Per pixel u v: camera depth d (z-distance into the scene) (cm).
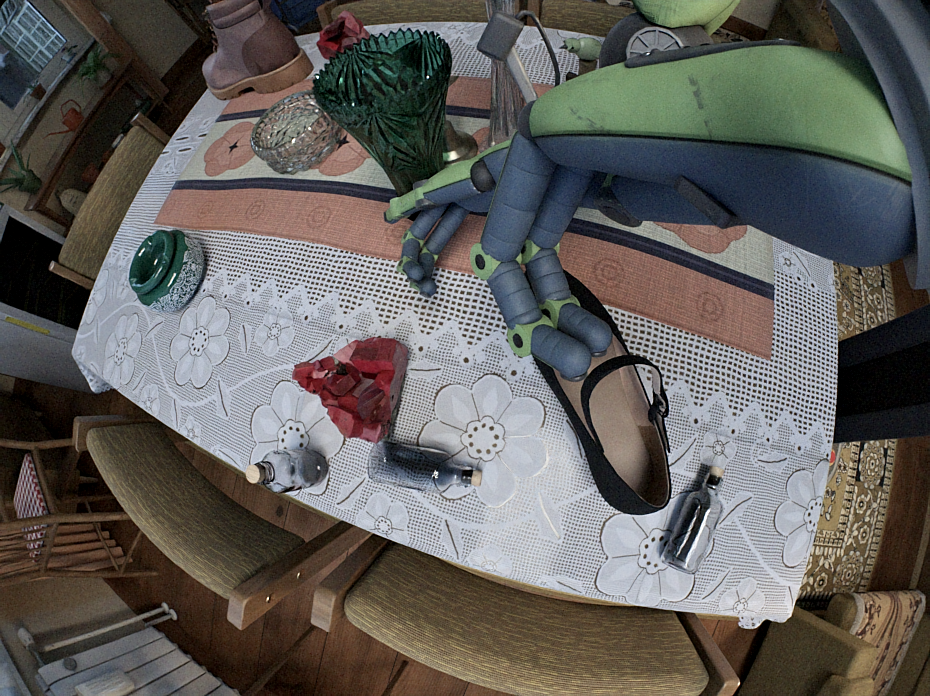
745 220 5.7
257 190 45.2
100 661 55.5
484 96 43.9
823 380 30.4
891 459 82.3
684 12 11.5
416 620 31.3
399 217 31.3
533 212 12.8
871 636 46.3
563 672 27.9
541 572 30.7
